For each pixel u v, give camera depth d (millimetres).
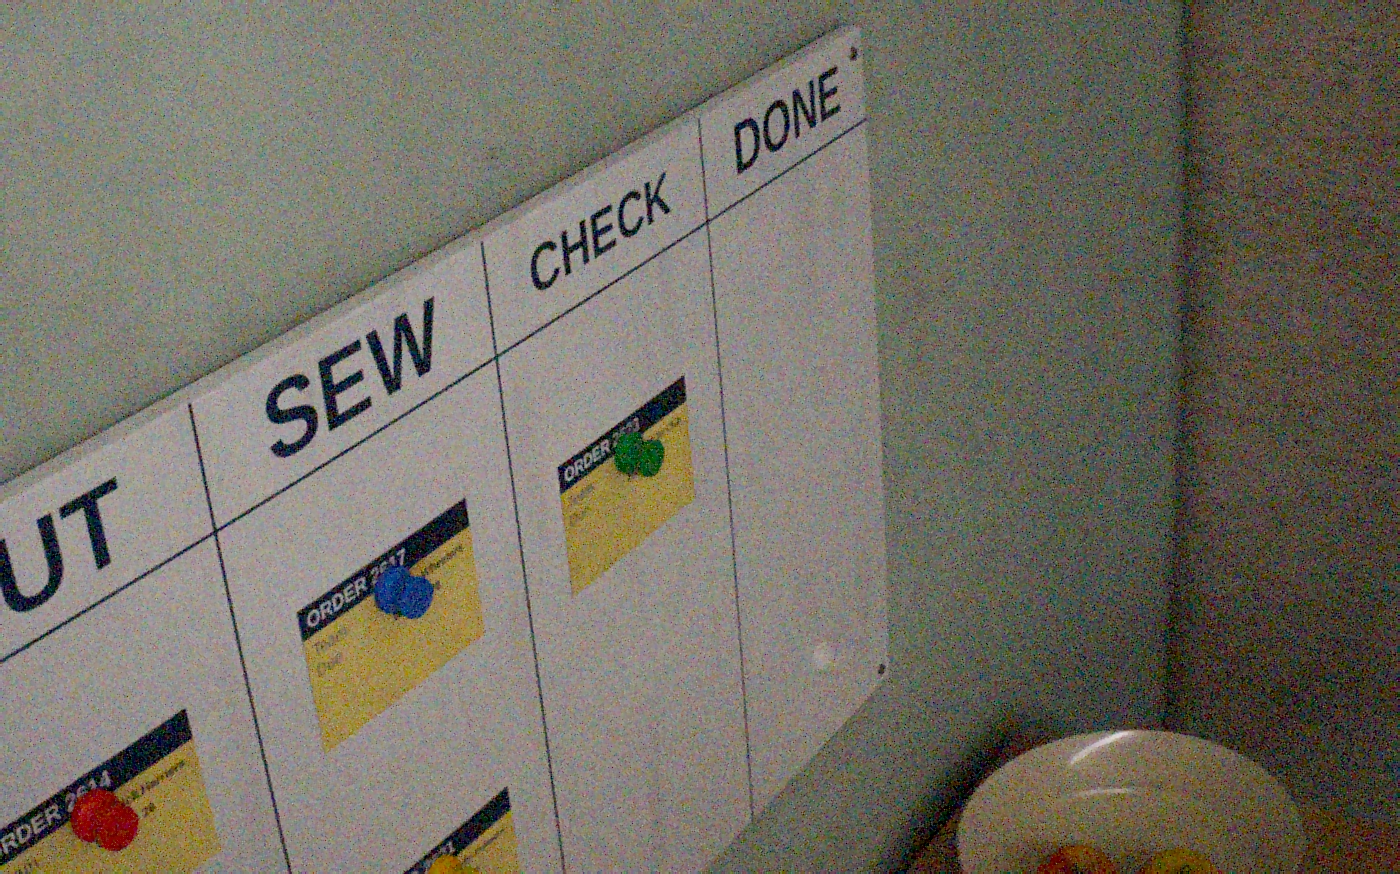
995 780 1449
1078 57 1594
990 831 1428
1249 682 1969
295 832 867
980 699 1574
